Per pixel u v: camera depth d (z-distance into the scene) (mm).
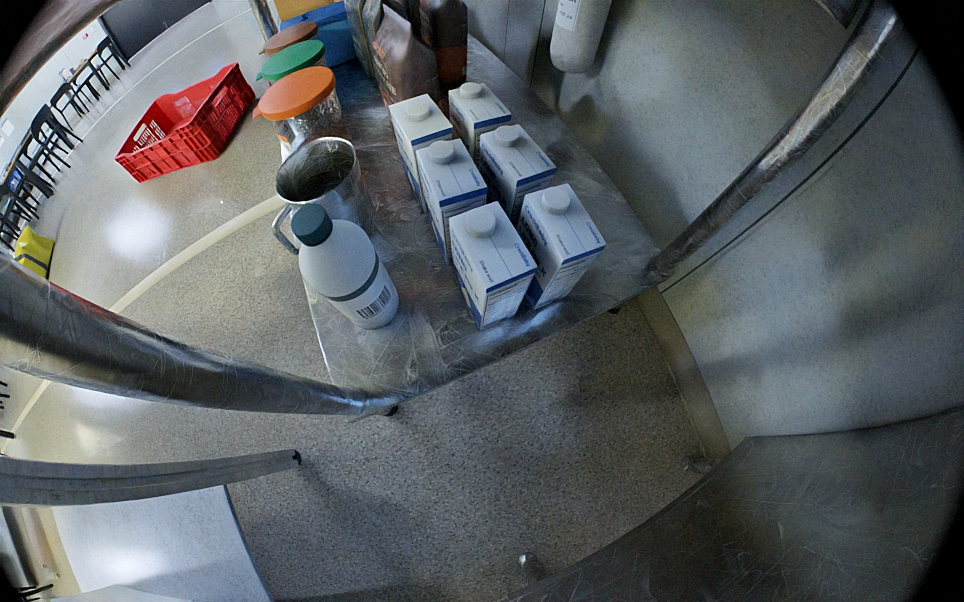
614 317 713
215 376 148
